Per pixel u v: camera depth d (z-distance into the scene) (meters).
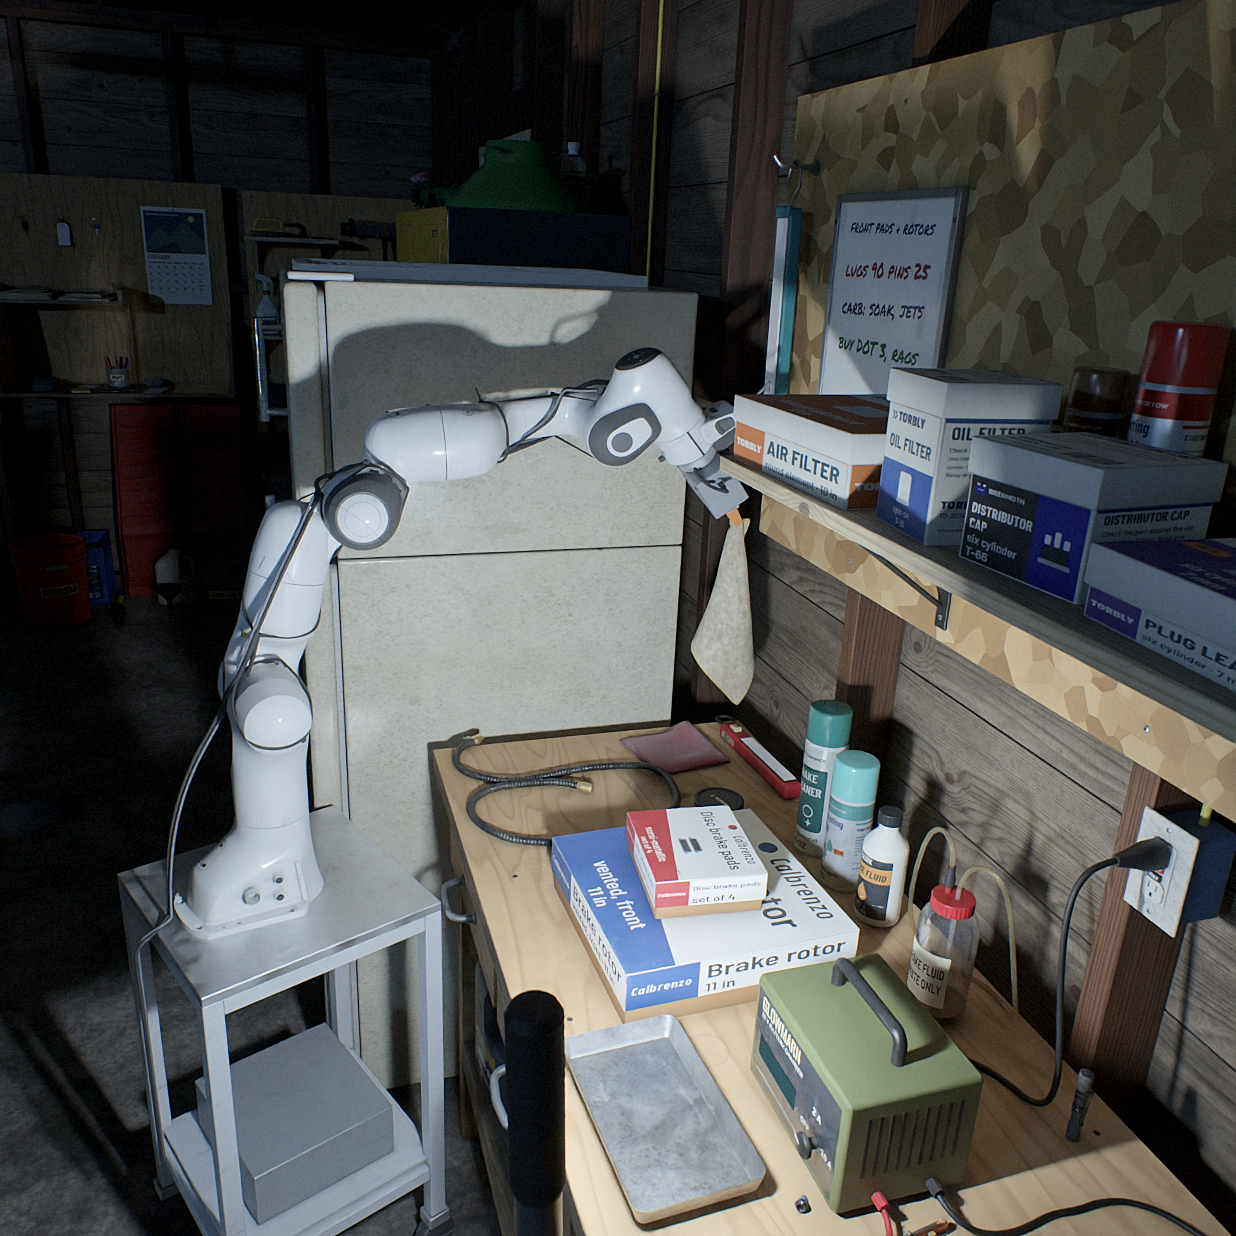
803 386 1.733
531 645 1.979
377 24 4.989
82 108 4.751
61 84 4.699
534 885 1.512
